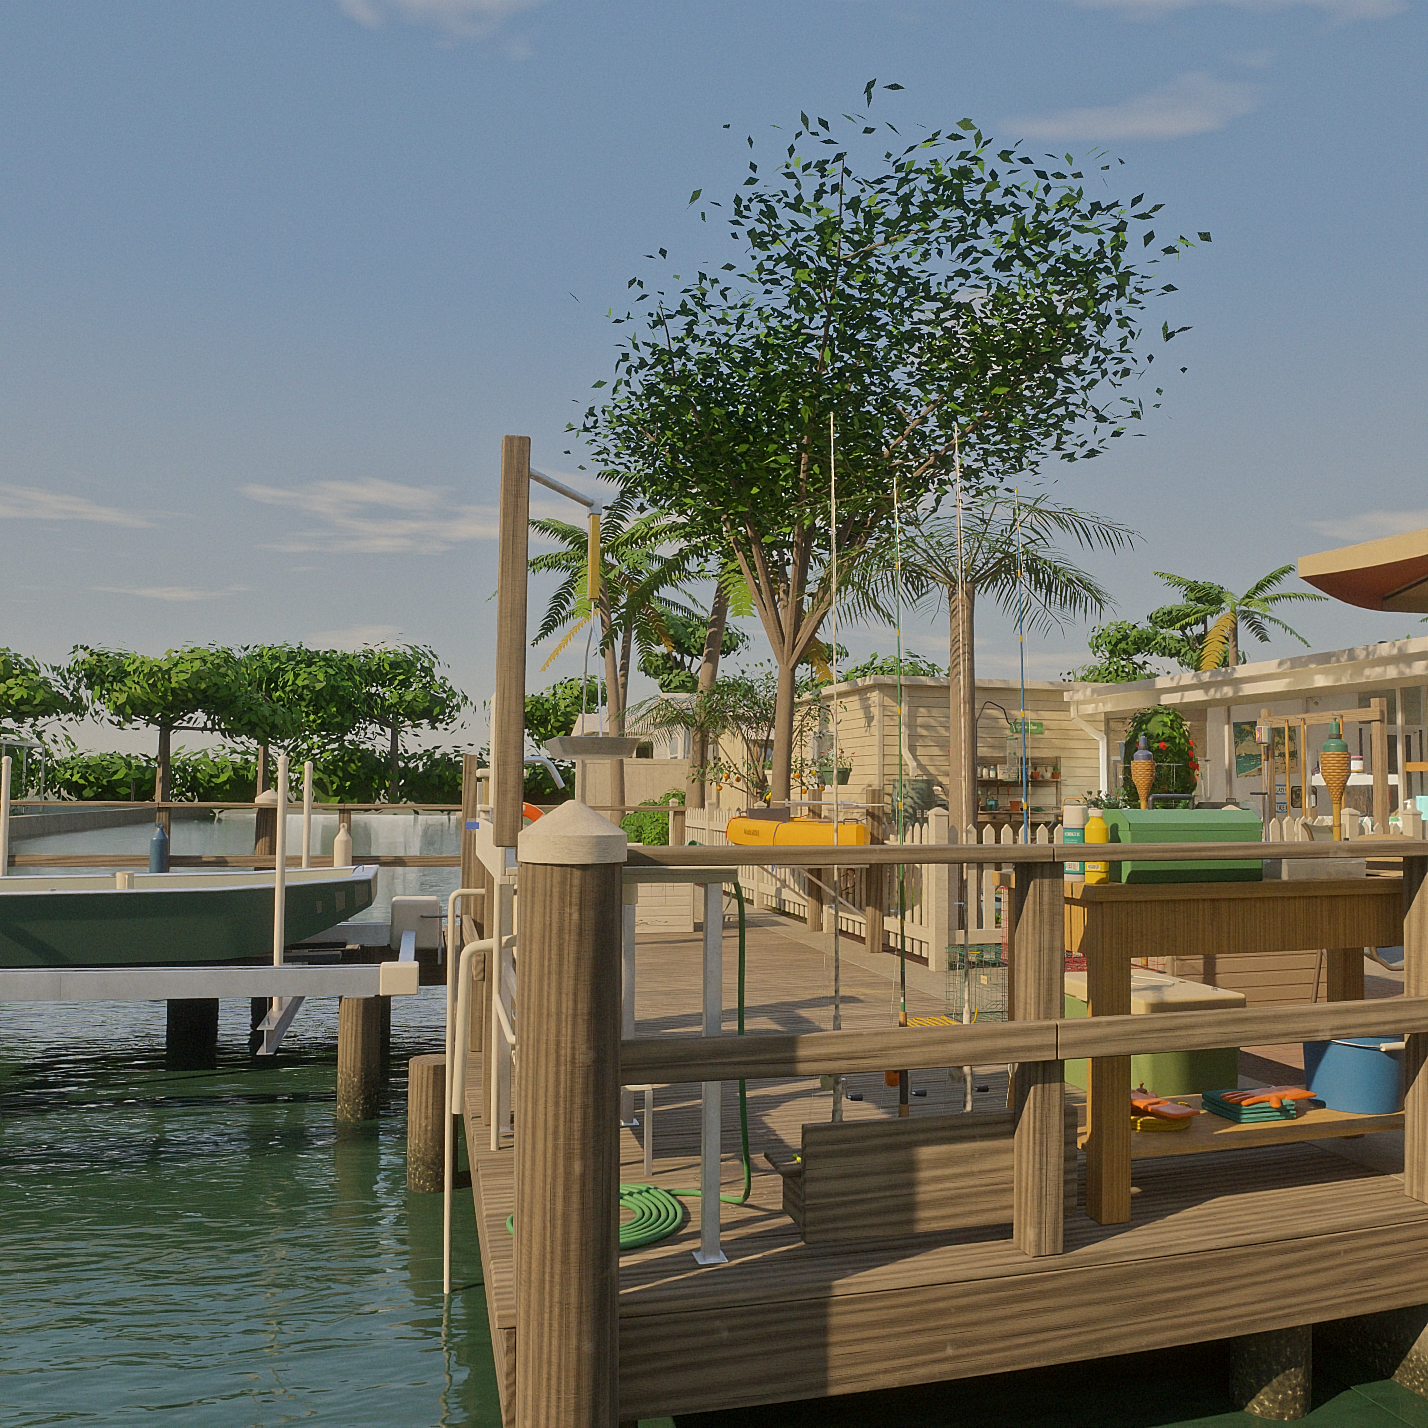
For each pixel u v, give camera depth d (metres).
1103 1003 2.871
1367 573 5.429
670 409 10.249
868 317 9.322
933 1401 3.025
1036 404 8.474
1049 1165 2.658
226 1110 5.732
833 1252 2.677
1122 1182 2.856
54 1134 5.233
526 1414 2.172
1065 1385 3.100
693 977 6.719
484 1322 3.474
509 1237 2.747
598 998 2.218
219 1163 4.909
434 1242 4.100
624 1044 2.400
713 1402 2.429
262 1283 3.707
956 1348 2.570
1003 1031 2.608
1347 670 10.526
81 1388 2.986
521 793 2.432
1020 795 15.800
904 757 15.277
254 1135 5.328
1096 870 2.922
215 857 8.730
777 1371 2.467
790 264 8.776
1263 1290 2.774
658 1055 2.414
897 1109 3.916
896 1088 4.203
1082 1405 2.992
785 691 10.884
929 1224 2.672
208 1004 8.388
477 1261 3.939
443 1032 7.730
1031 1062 2.667
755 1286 2.486
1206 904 2.978
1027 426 9.399
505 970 3.549
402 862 9.066
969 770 7.534
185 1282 3.691
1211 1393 3.037
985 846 2.659
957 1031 2.580
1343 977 3.552
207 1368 3.130
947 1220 2.683
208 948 6.198
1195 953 2.962
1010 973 3.333
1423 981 2.975
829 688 16.842
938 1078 4.350
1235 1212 2.911
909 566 7.923
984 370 8.634
